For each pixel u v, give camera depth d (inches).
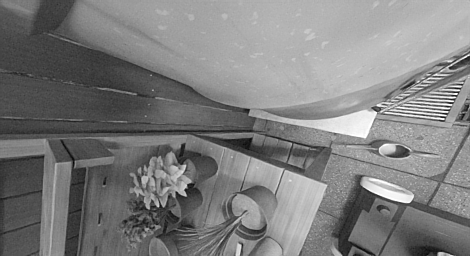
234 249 18.69
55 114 15.55
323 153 29.68
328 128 25.26
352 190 37.59
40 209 16.89
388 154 33.87
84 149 12.11
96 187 17.08
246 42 3.46
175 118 26.76
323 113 14.31
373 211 29.15
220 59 4.19
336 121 24.64
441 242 25.51
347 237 32.21
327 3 2.65
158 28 3.09
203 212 21.85
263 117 31.97
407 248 27.71
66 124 16.39
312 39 3.49
